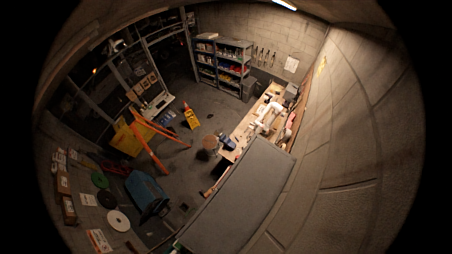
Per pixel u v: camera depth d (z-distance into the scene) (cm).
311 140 51.0
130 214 127.6
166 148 288.1
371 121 13.6
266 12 142.6
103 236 43.7
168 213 207.1
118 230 72.4
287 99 234.2
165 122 318.2
